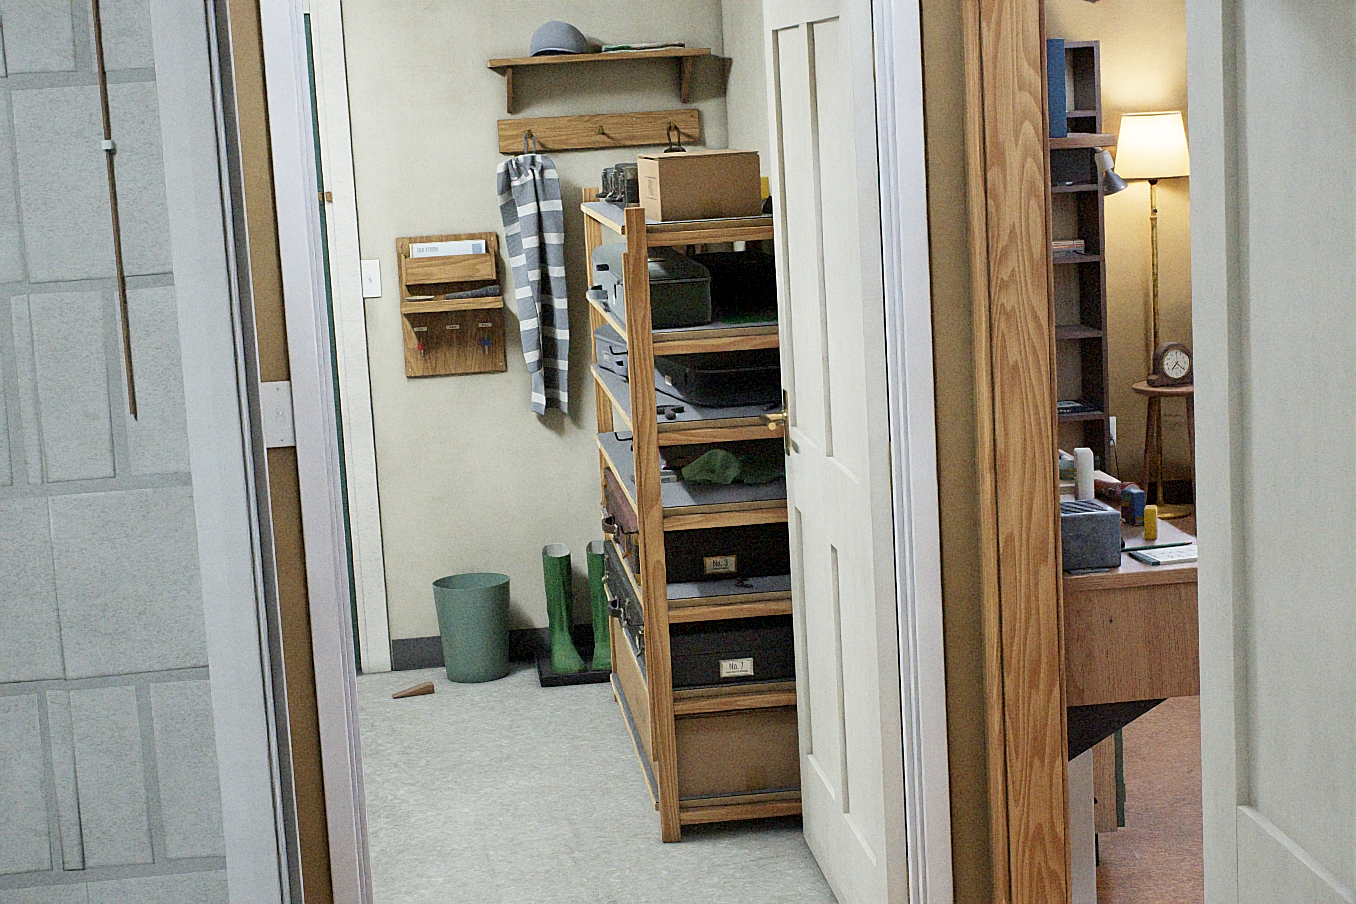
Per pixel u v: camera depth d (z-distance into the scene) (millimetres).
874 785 4402
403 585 7182
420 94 6966
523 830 5566
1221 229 2269
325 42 6894
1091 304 8884
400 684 7039
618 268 5482
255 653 2305
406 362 7067
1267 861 2270
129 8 2210
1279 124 2134
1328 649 2108
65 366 2252
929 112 4032
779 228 5074
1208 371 2337
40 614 2285
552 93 7013
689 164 5272
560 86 7012
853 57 4106
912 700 4203
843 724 4770
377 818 5723
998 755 4064
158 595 2296
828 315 4614
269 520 2342
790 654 5433
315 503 3990
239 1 3864
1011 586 4008
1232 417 2288
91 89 2218
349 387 7055
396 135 6975
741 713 5452
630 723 6129
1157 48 8944
